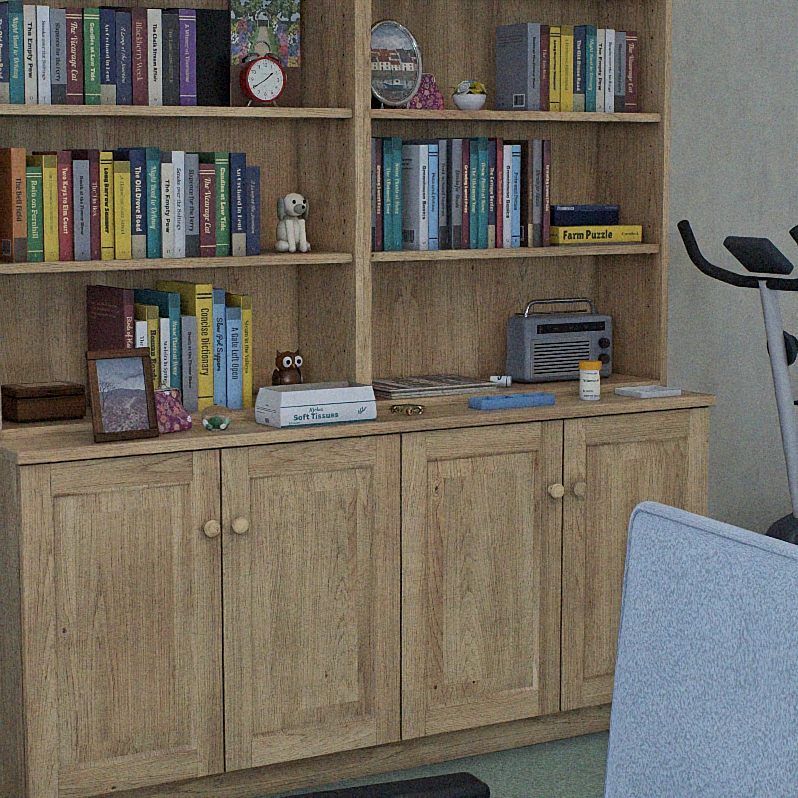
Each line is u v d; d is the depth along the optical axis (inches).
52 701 149.51
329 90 168.38
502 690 172.25
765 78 203.98
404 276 181.30
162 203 158.37
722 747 74.63
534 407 171.28
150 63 156.50
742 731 73.41
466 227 173.97
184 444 152.43
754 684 72.95
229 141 170.45
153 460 151.84
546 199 178.17
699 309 202.59
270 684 159.51
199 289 161.09
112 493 150.65
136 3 164.53
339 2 165.96
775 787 71.21
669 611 78.54
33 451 145.97
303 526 159.56
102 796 154.76
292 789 163.93
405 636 165.88
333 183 168.84
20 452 145.44
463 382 176.47
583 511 174.44
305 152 172.71
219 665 156.80
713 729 75.39
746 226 204.75
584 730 179.72
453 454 166.48
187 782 158.63
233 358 163.29
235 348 163.28
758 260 185.75
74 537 149.09
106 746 152.47
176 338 160.38
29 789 149.29
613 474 175.83
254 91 164.20
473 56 182.69
